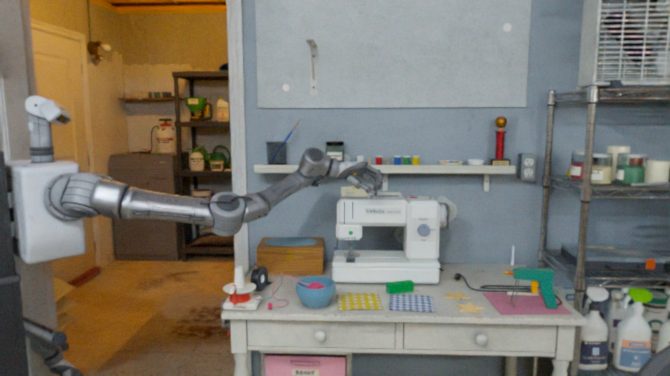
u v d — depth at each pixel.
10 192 1.374
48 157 1.453
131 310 3.397
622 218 1.930
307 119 1.938
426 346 1.503
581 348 1.659
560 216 1.942
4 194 1.321
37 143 1.433
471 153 1.924
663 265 1.617
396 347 1.511
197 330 3.064
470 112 1.902
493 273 1.851
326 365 1.628
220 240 4.532
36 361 2.029
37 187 1.328
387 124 1.925
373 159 1.947
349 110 1.925
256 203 1.433
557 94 1.823
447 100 1.888
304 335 1.518
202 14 4.624
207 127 4.775
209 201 1.393
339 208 1.735
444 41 1.857
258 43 1.894
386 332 1.503
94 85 4.214
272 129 1.951
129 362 2.669
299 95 1.914
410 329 1.498
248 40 1.906
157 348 2.829
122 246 4.526
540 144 1.906
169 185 4.421
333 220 1.991
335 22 1.868
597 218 1.935
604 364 1.662
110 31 4.483
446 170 1.829
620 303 1.765
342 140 1.943
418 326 1.495
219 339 2.941
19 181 1.318
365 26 1.864
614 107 1.872
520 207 1.945
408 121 1.919
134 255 4.554
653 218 1.924
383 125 1.926
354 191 1.968
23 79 1.943
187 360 2.689
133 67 4.729
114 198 1.300
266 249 1.821
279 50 1.893
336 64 1.890
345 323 1.506
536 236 1.958
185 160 4.720
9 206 1.369
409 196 1.807
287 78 1.907
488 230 1.964
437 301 1.574
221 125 4.313
